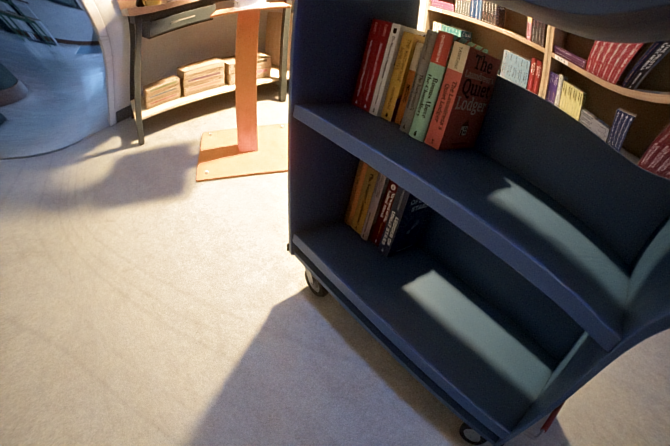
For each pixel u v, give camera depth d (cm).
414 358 72.7
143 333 88.7
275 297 107.1
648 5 21.0
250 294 106.9
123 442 59.4
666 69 118.6
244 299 105.1
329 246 96.4
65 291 90.6
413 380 88.9
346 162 96.1
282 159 167.2
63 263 100.4
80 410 63.1
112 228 121.4
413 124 71.4
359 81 80.7
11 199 128.4
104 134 191.6
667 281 29.9
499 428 56.9
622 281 44.5
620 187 50.7
